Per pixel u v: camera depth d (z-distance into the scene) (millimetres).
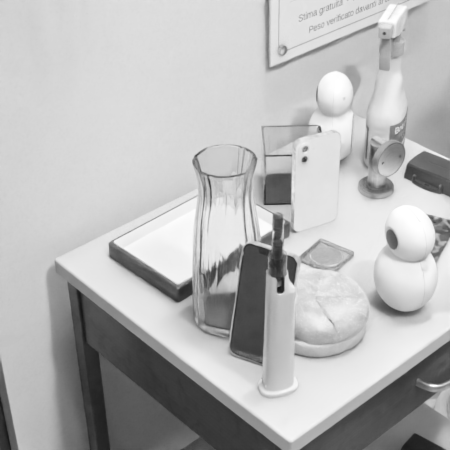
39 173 1223
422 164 1389
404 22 1345
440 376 1224
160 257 1257
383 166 1332
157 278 1204
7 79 1135
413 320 1160
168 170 1373
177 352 1124
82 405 1455
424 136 1772
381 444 1612
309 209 1295
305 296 1119
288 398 1062
